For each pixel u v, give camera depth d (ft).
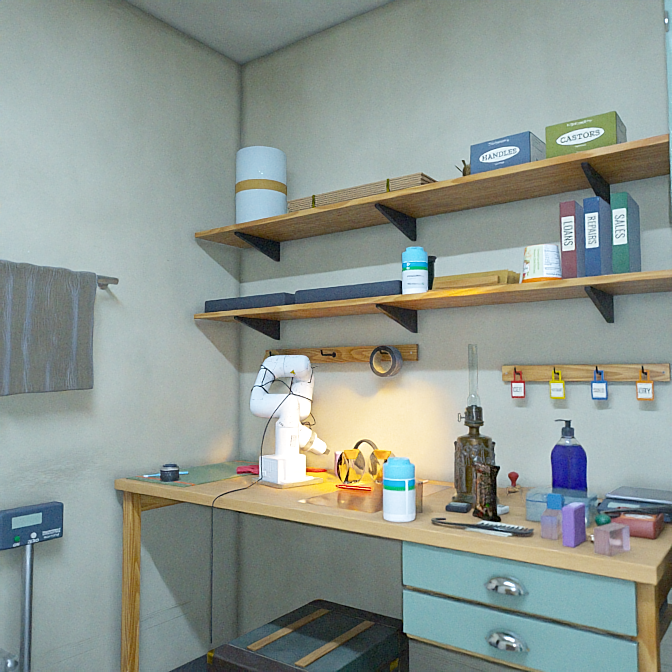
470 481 5.555
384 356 7.402
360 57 7.889
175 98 8.170
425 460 7.081
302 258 8.310
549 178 5.820
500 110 6.735
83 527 6.892
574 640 4.095
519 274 6.129
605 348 5.985
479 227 6.818
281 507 5.613
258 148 7.785
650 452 5.712
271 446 8.486
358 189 6.744
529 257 5.762
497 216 6.700
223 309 8.004
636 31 5.949
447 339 6.986
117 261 7.371
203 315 8.056
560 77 6.363
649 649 3.890
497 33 6.796
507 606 4.372
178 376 8.034
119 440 7.300
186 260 8.214
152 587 7.590
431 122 7.235
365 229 7.722
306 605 7.358
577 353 6.138
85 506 6.921
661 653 5.585
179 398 8.033
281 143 8.633
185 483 6.759
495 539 4.452
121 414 7.335
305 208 7.162
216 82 8.774
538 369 6.308
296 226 7.646
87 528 6.930
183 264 8.171
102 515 7.085
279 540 8.324
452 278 6.237
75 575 6.795
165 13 7.867
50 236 6.714
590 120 5.366
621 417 5.872
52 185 6.754
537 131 6.480
